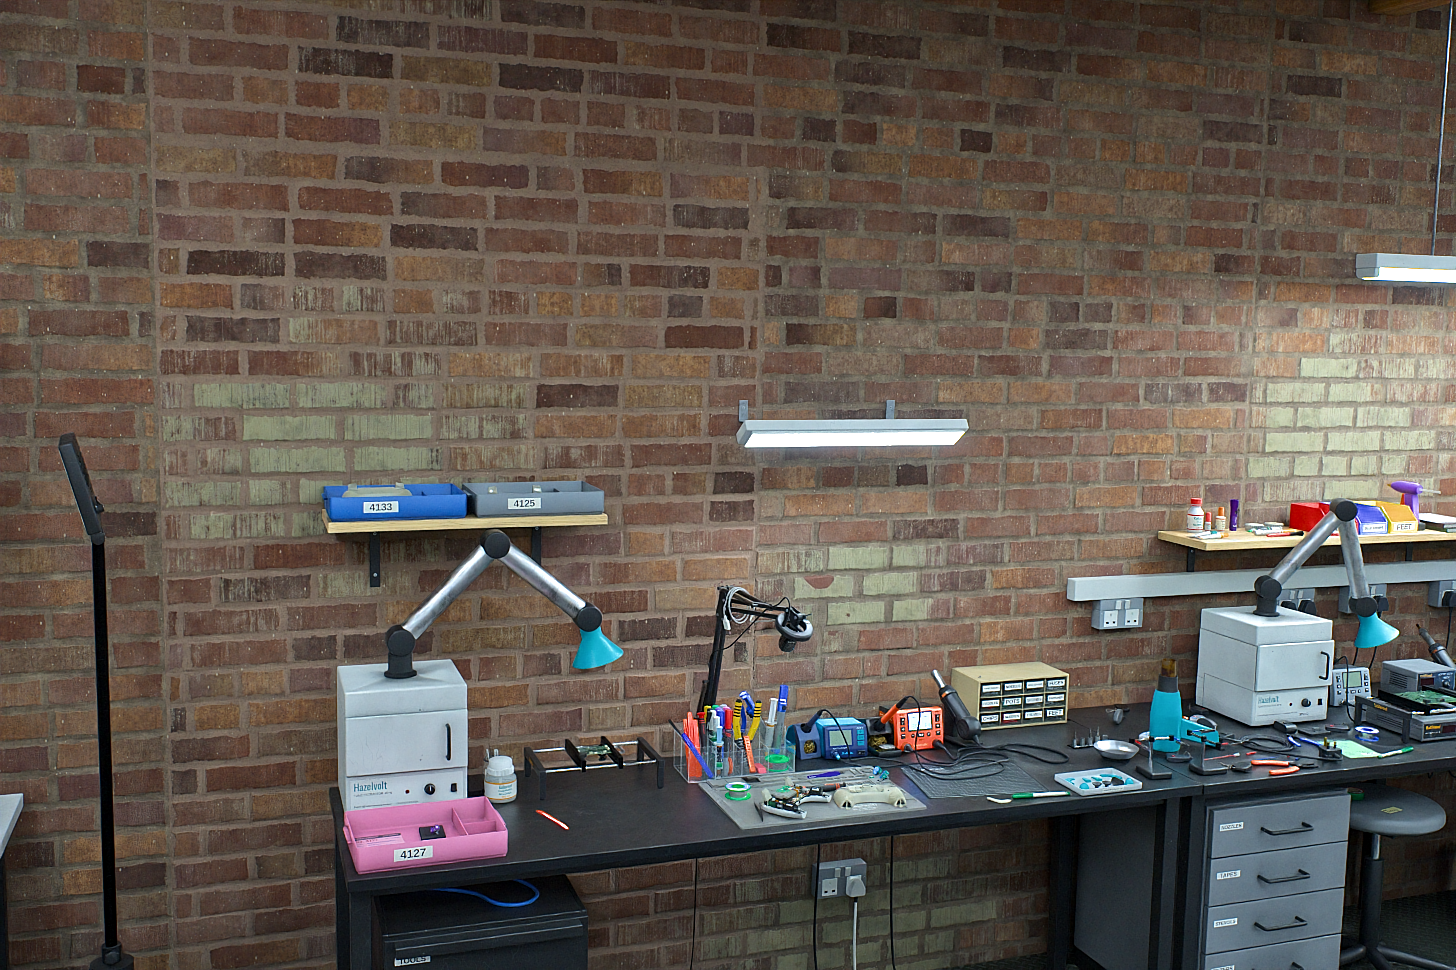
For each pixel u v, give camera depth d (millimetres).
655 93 3428
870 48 3607
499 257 3348
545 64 3334
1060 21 3784
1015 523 3912
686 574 3600
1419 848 4570
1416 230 4273
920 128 3680
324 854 3367
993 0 3710
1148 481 4048
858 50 3596
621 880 3636
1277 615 3942
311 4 3142
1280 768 3504
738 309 3566
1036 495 3926
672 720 3634
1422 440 4377
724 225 3529
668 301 3500
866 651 3802
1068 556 3985
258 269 3169
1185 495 4096
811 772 3375
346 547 3304
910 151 3678
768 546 3670
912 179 3689
